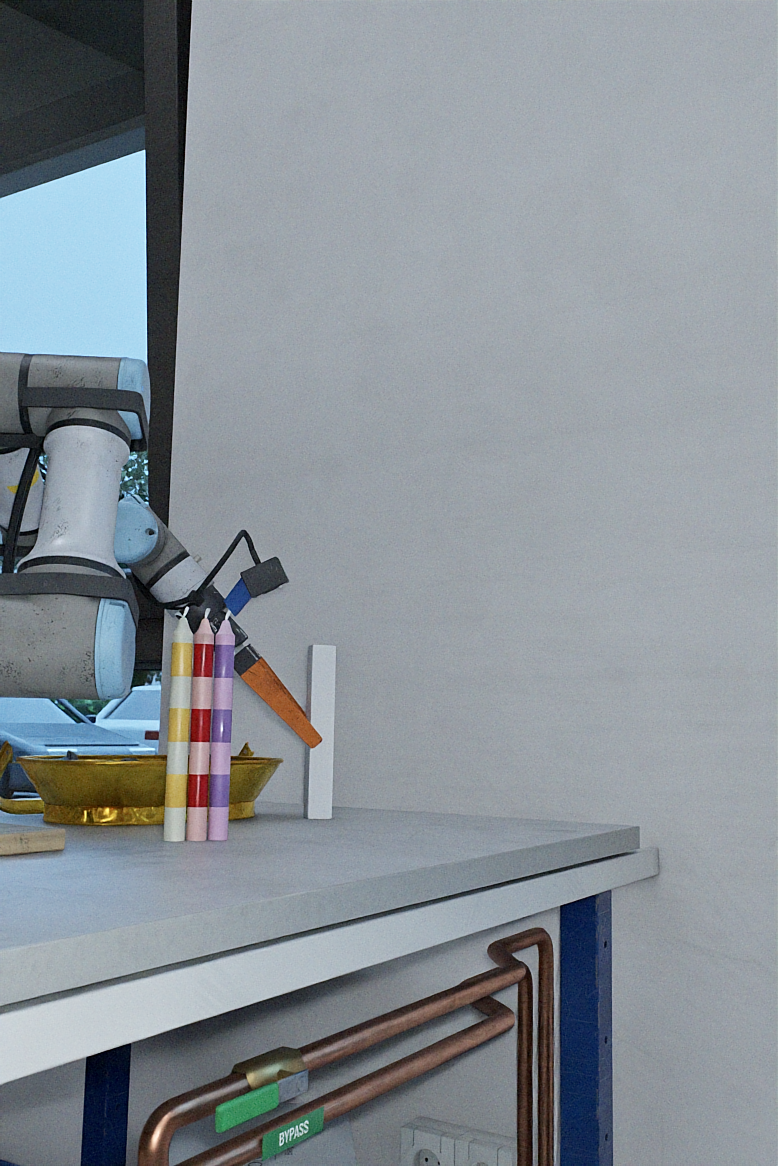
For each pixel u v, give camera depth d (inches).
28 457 41.07
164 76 79.12
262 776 49.91
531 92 61.45
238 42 73.50
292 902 28.01
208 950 25.25
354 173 67.19
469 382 61.32
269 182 70.64
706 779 52.14
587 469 57.09
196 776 40.38
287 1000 62.70
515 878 39.03
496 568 59.11
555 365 58.73
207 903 26.31
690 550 53.82
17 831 35.51
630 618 54.97
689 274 55.49
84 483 37.88
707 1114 50.36
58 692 35.80
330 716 51.15
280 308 68.95
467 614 59.69
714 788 51.90
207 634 41.07
